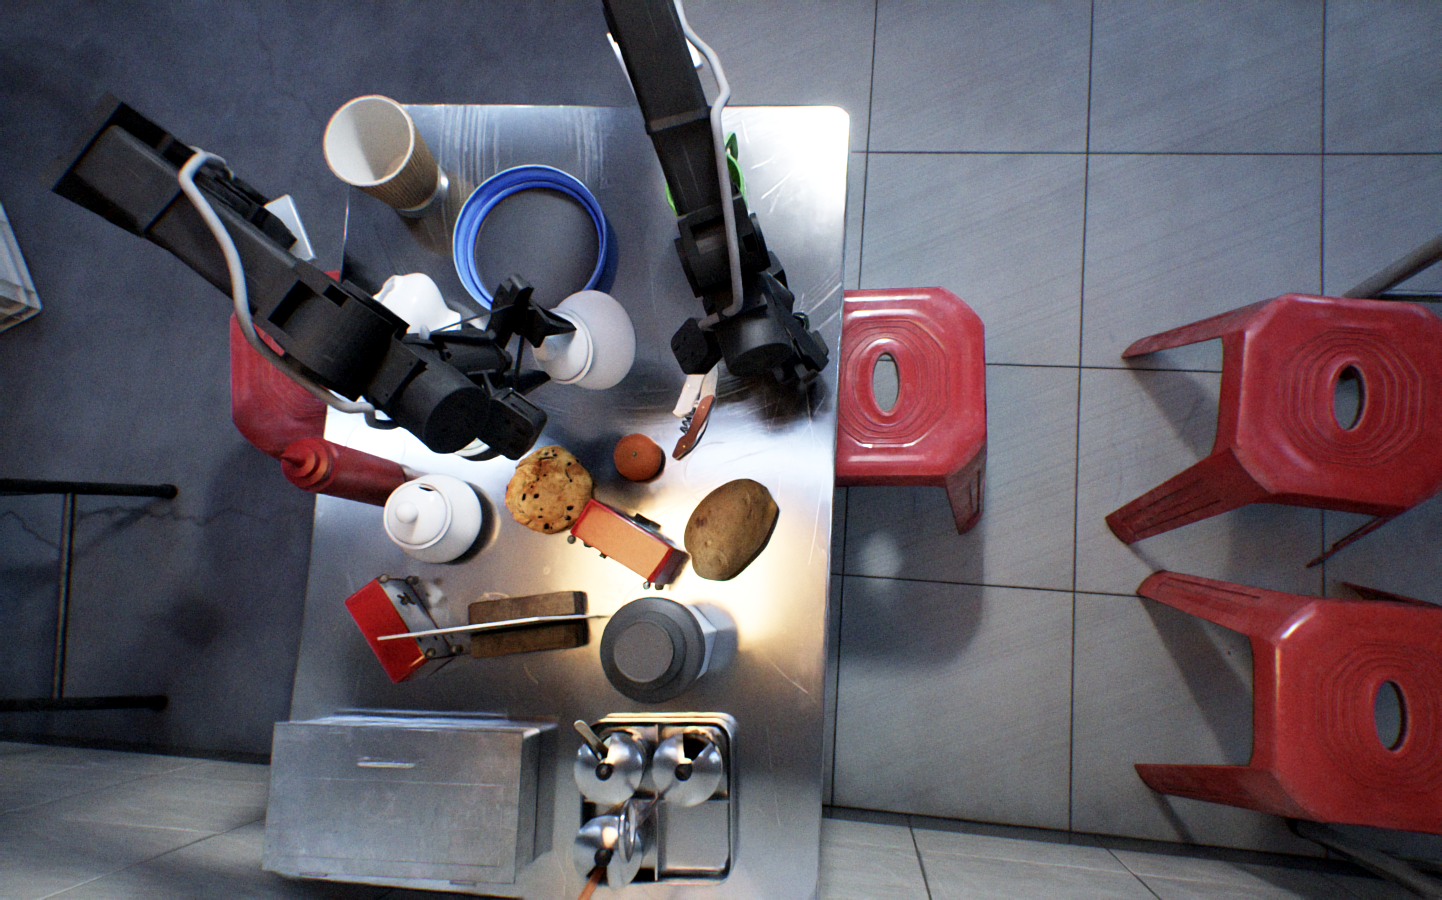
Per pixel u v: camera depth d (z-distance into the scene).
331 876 1.125
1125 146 1.889
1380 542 1.741
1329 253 1.818
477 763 1.055
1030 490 1.823
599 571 1.136
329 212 2.069
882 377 1.884
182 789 1.585
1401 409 1.344
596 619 1.129
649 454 1.112
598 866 1.021
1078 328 1.853
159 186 0.773
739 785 1.085
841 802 1.788
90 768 1.701
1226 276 1.834
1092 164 1.892
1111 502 1.803
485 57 2.075
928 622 1.813
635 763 1.017
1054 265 1.875
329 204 2.072
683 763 0.994
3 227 2.139
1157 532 1.674
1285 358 1.369
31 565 2.040
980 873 1.412
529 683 1.128
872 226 1.927
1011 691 1.780
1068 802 1.744
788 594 1.107
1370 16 1.868
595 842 1.008
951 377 1.419
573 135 1.214
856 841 1.542
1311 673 1.310
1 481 1.651
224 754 1.892
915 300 1.440
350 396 0.796
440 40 2.092
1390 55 1.854
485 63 2.073
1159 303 1.842
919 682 1.800
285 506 1.993
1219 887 1.440
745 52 2.008
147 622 1.993
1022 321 1.868
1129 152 1.887
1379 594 1.591
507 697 1.129
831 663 1.823
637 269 1.181
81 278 2.116
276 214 1.233
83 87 2.177
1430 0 1.859
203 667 1.967
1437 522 1.735
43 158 2.165
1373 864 1.433
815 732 1.083
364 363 0.800
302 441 1.020
